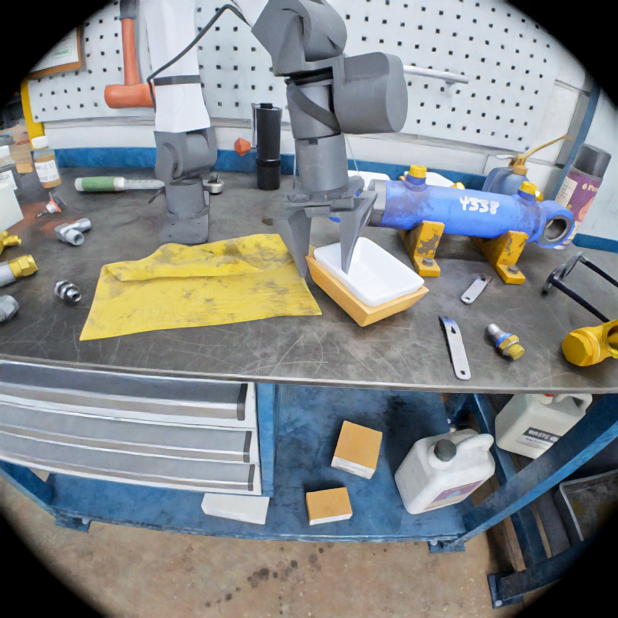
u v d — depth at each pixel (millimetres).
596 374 337
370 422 1055
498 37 577
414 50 611
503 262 491
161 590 789
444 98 670
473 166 788
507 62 610
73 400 317
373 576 868
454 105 679
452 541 867
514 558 902
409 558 910
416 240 478
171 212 521
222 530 775
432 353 346
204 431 402
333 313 385
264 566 872
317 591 831
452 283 458
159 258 426
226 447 389
